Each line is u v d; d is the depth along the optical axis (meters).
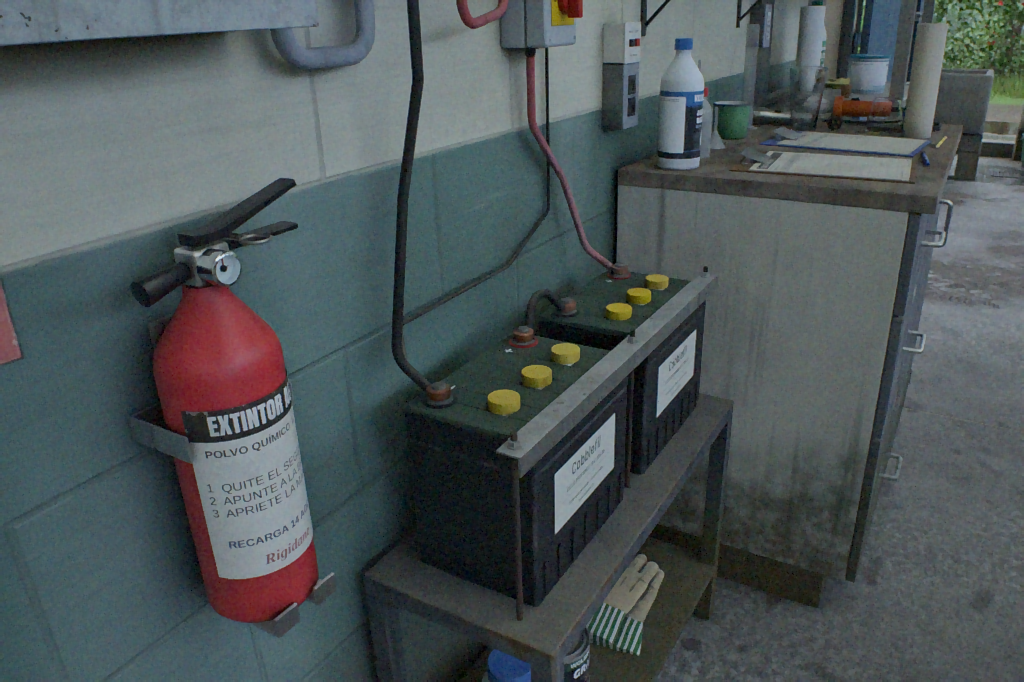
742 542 1.633
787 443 1.500
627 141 1.525
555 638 0.881
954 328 2.944
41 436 0.616
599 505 1.033
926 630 1.522
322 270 0.862
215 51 0.692
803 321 1.399
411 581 0.978
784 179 1.357
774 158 1.523
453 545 0.962
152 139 0.655
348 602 1.011
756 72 2.248
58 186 0.593
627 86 1.375
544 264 1.316
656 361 1.139
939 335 2.886
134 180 0.648
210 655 0.816
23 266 0.581
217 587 0.716
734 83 2.078
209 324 0.633
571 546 0.981
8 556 0.608
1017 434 2.204
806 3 2.655
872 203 1.267
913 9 1.957
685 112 1.403
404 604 0.968
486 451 0.875
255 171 0.757
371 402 0.979
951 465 2.069
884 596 1.618
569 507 0.950
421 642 1.189
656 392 1.165
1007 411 2.331
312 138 0.813
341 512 0.966
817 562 1.556
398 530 1.081
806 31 2.161
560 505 0.925
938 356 2.714
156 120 0.655
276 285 0.807
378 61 0.878
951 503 1.911
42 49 0.563
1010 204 4.743
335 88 0.829
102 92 0.609
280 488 0.694
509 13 1.058
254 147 0.750
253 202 0.673
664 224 1.475
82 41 0.587
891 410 1.539
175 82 0.664
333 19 0.807
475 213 1.106
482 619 0.912
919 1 4.086
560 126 1.278
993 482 1.987
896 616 1.562
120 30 0.495
